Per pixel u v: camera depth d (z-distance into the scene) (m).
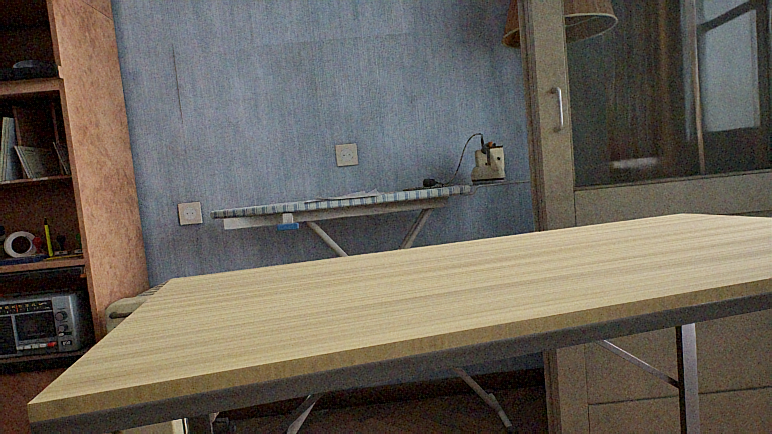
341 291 0.709
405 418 1.896
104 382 0.430
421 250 1.040
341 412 1.999
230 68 1.931
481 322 0.498
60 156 1.660
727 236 0.855
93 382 0.432
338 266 0.935
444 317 0.528
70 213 1.920
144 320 0.647
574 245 0.915
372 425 1.867
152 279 1.978
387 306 0.598
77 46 1.613
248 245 1.985
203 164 1.953
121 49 1.907
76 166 1.541
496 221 2.022
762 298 0.559
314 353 0.453
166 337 0.555
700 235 0.892
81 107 1.601
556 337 0.502
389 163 1.985
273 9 1.921
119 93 1.868
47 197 1.912
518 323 0.491
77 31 1.622
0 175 1.652
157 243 1.968
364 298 0.652
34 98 1.811
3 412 1.567
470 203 2.012
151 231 1.964
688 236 0.894
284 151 1.963
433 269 0.811
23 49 1.868
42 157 1.759
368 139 1.975
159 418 0.420
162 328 0.597
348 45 1.944
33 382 1.564
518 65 1.979
